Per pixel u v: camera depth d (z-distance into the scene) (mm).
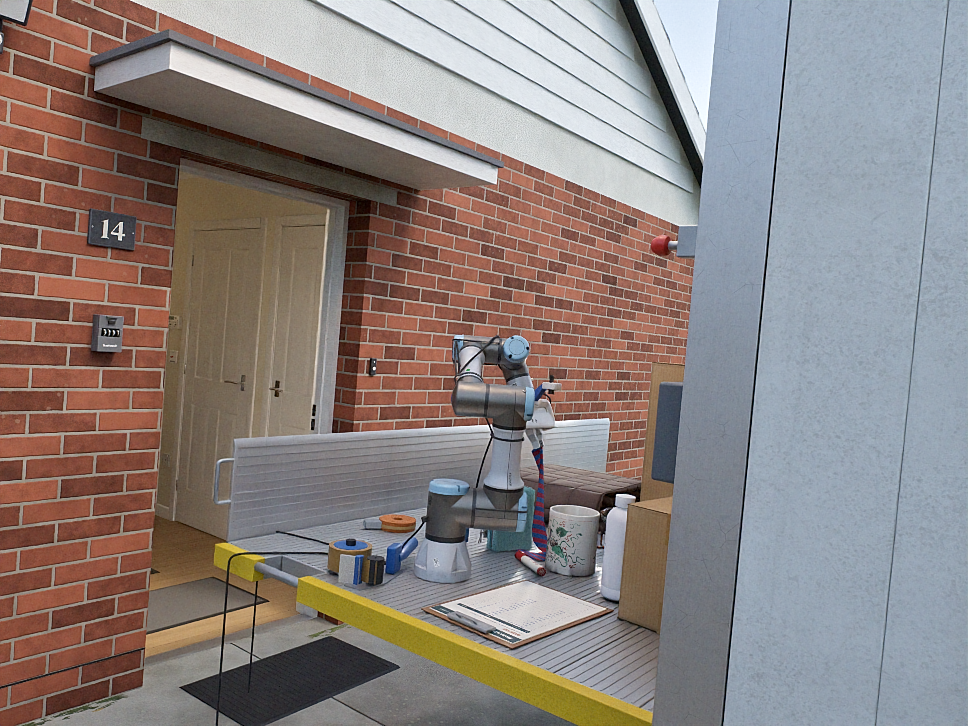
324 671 3110
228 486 4848
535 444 1867
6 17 2249
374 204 3573
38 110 2423
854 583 820
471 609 1473
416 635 1374
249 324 4752
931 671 774
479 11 4009
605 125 5123
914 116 798
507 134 4316
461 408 1631
